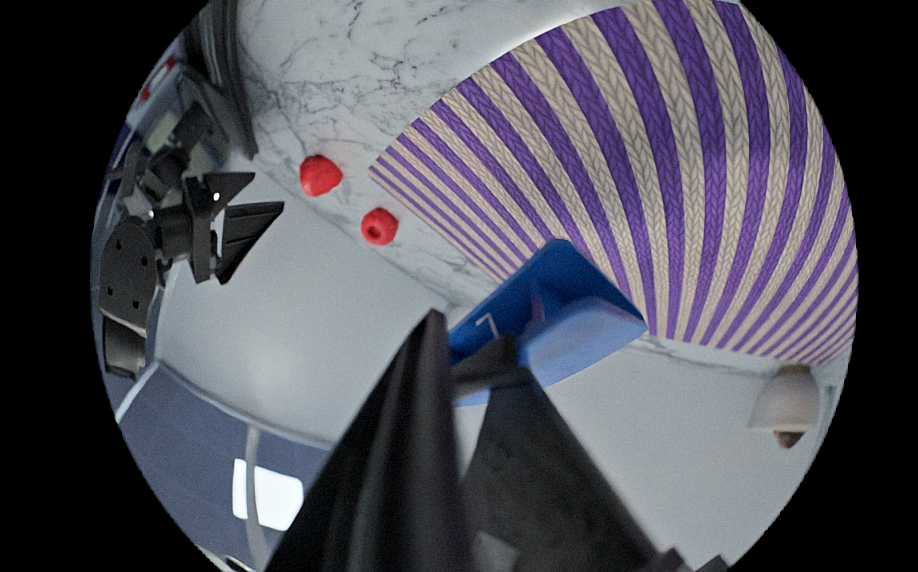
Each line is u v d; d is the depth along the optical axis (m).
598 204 0.136
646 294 0.197
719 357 0.214
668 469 0.232
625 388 0.385
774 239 0.055
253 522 0.131
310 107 0.152
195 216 0.089
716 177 0.066
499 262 0.310
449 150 0.155
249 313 0.467
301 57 0.091
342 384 0.663
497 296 0.079
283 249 0.527
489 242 0.269
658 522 0.169
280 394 0.523
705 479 0.162
